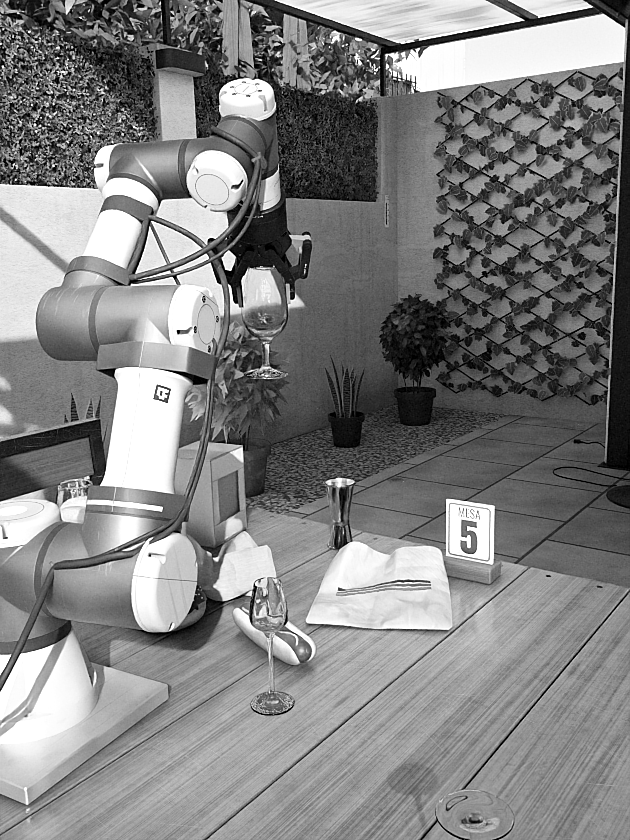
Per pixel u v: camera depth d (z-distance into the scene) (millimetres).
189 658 957
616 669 906
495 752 766
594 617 1032
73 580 728
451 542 1178
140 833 672
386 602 1069
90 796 720
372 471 4407
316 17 4966
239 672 923
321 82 6544
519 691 867
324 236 5289
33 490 1835
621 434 4298
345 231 5472
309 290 5218
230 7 5623
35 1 4553
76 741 770
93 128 3794
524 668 914
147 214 888
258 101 908
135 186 889
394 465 4513
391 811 690
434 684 886
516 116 5326
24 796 707
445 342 5398
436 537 3392
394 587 1098
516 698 854
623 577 2941
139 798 715
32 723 770
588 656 936
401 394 5437
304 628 1024
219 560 1118
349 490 1267
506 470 4352
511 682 886
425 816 683
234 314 4673
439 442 5004
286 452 4867
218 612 1076
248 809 697
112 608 720
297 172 5037
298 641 924
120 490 732
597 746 770
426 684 886
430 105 5676
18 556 751
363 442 5059
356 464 4556
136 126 4027
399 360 5417
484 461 4543
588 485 4047
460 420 5604
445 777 732
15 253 3516
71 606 736
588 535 3366
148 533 720
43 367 3686
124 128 3972
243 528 1384
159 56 4004
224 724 822
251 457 3933
